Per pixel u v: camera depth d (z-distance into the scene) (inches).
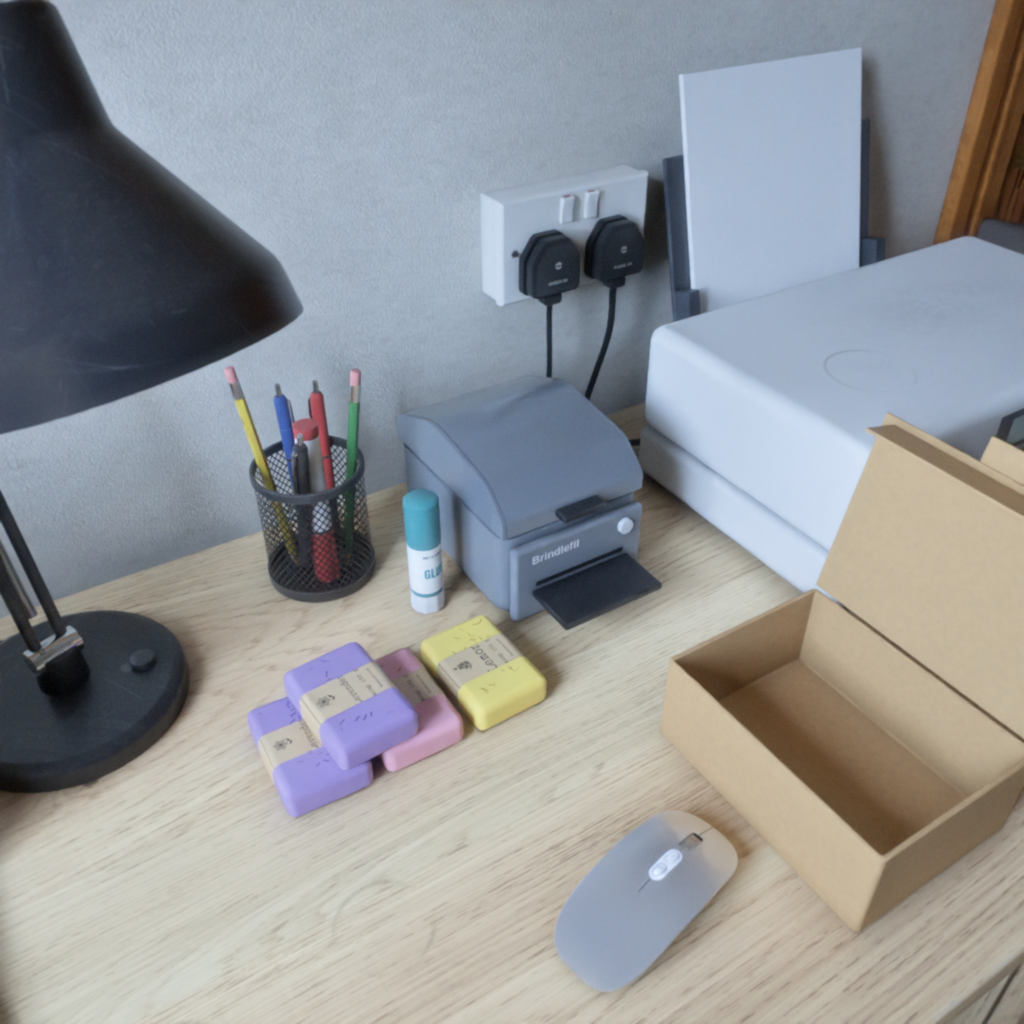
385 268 29.76
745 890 20.78
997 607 20.87
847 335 29.72
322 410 27.74
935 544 21.92
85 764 22.82
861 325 30.29
